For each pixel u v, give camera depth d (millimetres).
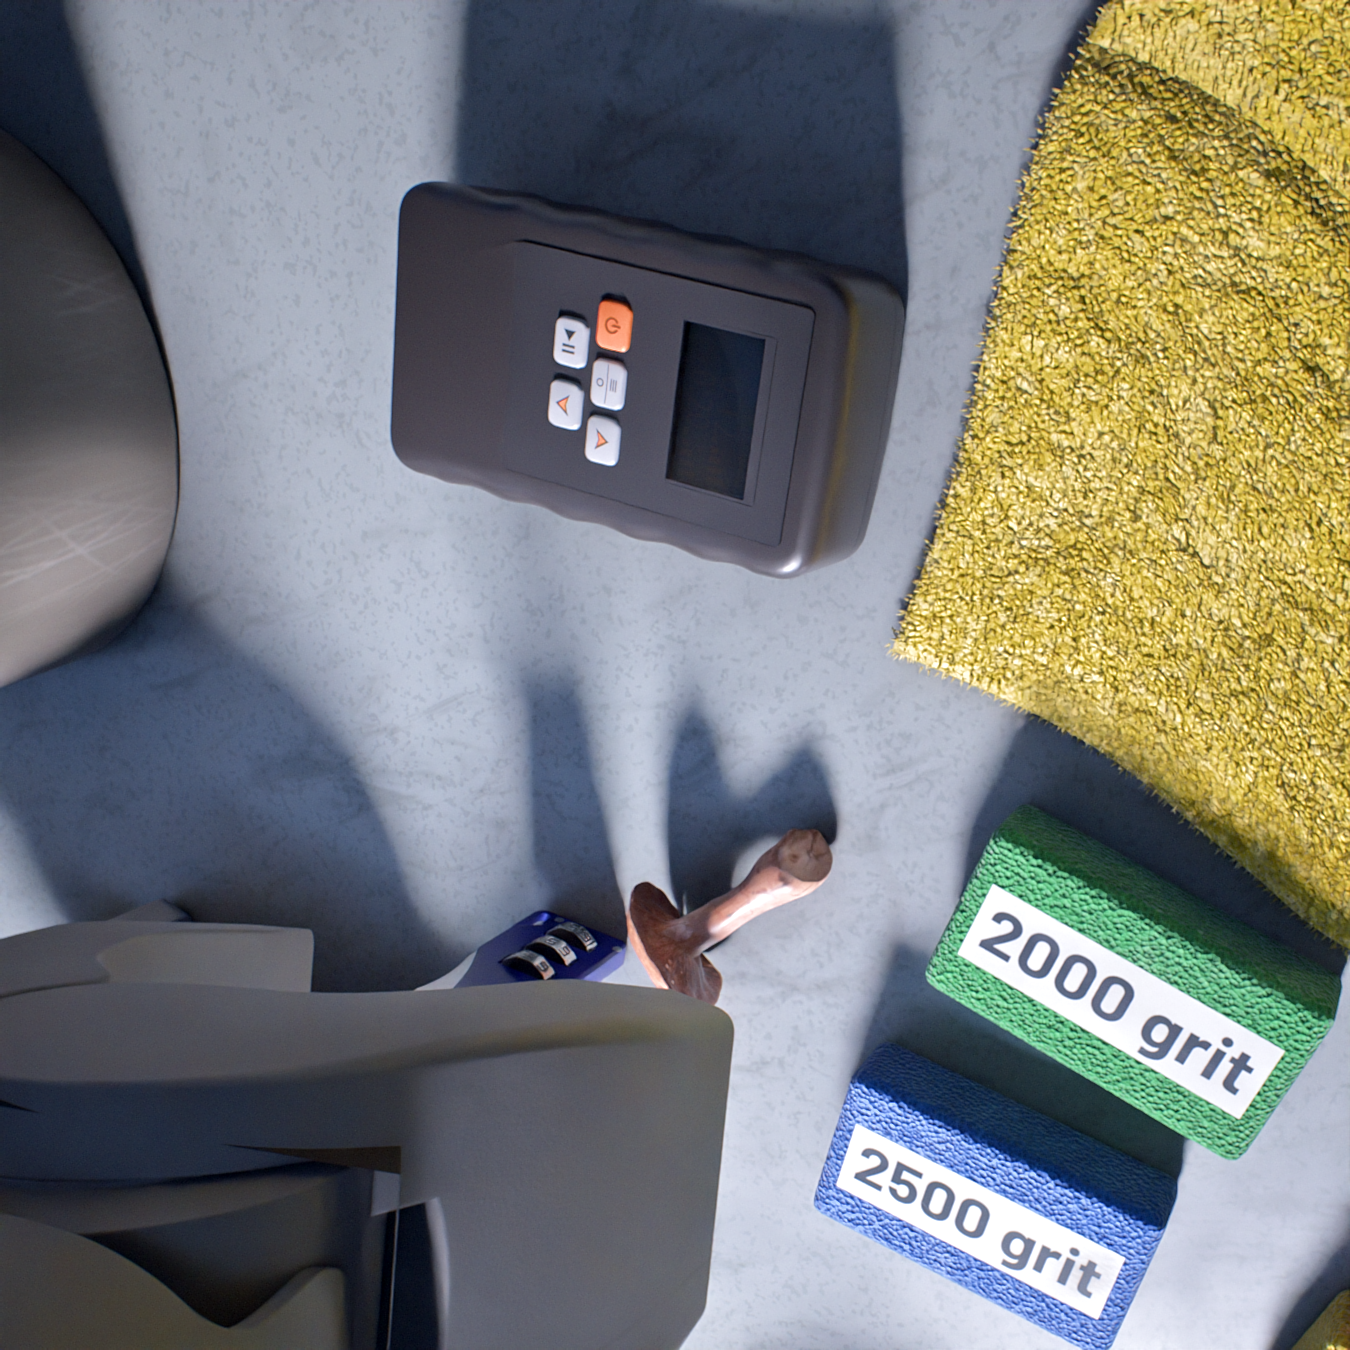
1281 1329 343
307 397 368
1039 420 292
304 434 372
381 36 327
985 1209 338
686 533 301
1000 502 301
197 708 419
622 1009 217
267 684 405
